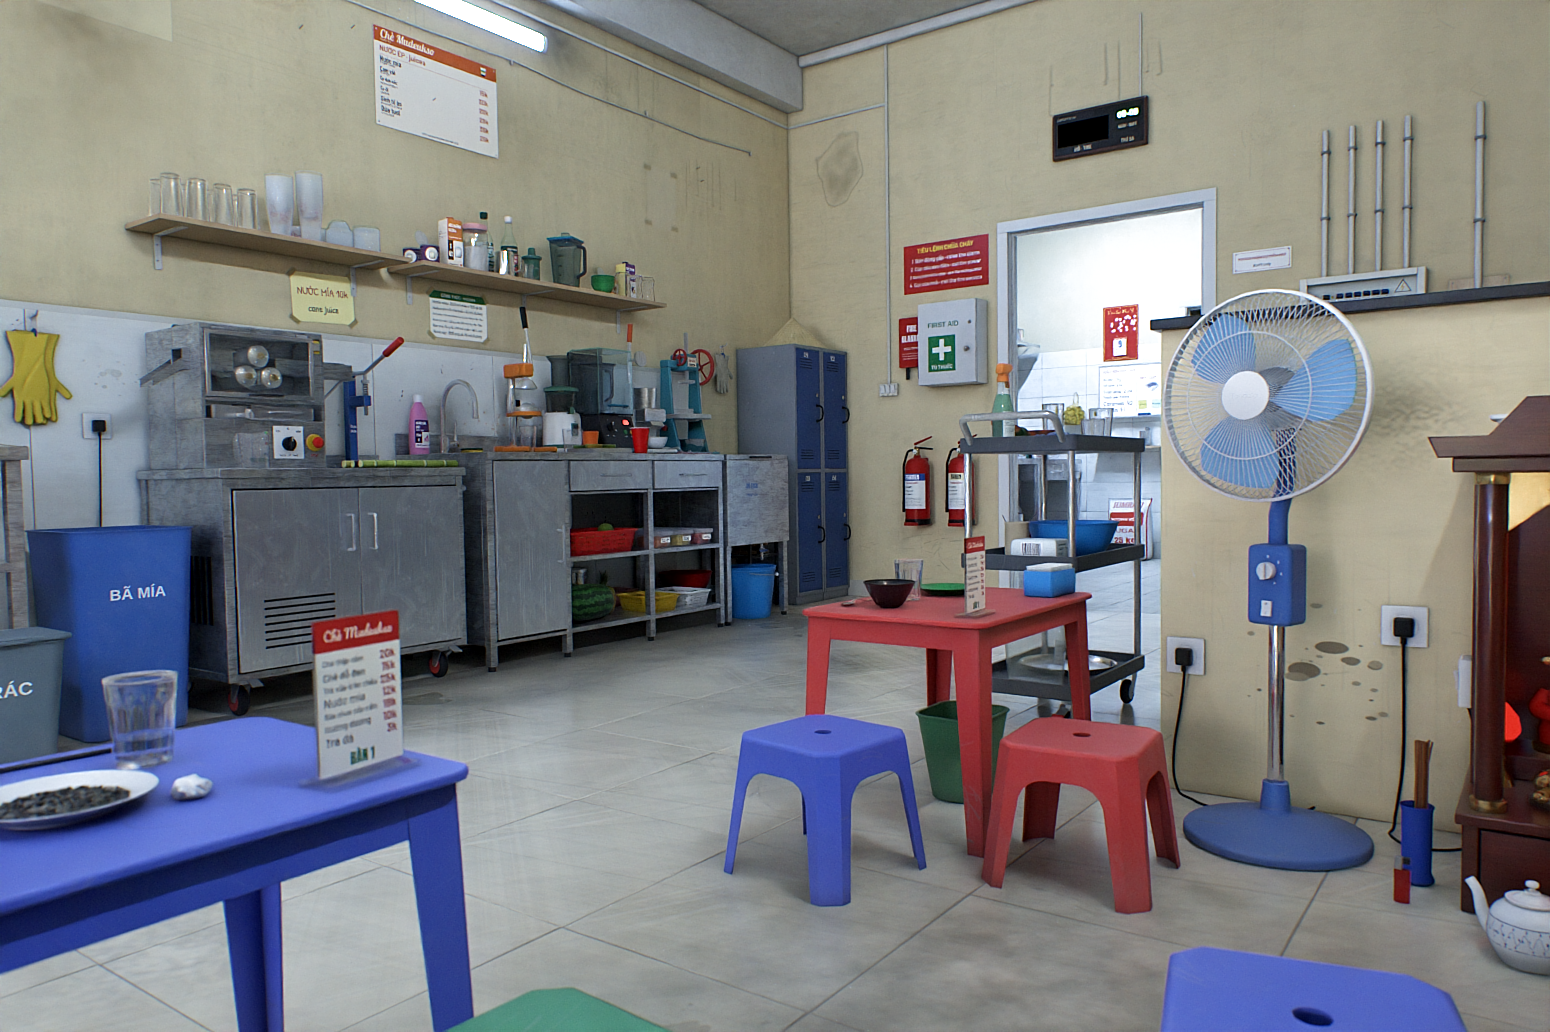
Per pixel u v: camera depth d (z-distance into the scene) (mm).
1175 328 2436
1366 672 2251
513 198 4940
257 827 905
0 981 1619
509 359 4920
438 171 4608
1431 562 2172
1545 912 1566
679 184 5868
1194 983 1017
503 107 4885
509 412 4759
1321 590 2294
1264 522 2355
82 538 3046
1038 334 9439
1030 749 1905
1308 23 4938
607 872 2028
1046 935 1725
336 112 4220
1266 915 1788
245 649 3354
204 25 3805
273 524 3421
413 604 3846
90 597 3069
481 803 2471
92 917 817
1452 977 1562
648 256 5677
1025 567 3021
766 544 6116
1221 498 2406
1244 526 2380
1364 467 2235
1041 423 9462
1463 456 1733
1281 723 2120
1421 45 4681
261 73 3975
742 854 2113
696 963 1645
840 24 6092
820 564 6300
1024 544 3079
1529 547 2058
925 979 1582
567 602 4438
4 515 2843
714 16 5904
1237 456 2095
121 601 3135
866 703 3485
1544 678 2053
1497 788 1773
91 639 3078
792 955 1667
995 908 1835
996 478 5963
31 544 3206
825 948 1689
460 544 4028
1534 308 2052
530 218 5023
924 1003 1510
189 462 3457
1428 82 4672
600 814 2379
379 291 4386
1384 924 1746
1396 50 4737
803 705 3469
